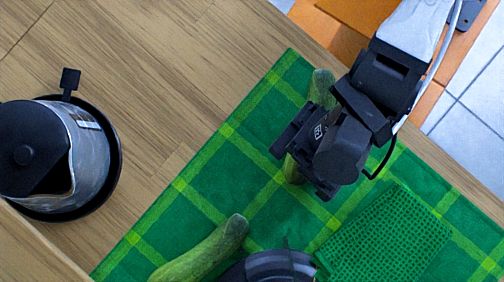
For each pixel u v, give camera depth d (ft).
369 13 4.464
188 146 4.199
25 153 3.401
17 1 4.252
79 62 4.230
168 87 4.220
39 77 4.224
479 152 7.154
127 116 4.210
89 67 4.228
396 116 3.412
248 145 4.196
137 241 4.163
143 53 4.233
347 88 3.346
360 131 3.337
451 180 4.187
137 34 4.240
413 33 3.209
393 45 3.237
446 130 7.168
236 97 4.217
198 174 4.186
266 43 4.236
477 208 4.174
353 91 3.347
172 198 4.177
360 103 3.347
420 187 4.181
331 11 4.465
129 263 4.153
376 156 4.192
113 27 4.242
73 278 2.657
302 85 4.218
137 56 4.232
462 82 7.197
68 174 4.091
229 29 4.241
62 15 4.247
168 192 4.179
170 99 4.216
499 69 7.205
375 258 4.095
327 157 3.359
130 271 4.152
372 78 3.290
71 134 3.538
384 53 3.242
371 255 4.096
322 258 4.085
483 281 4.148
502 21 7.235
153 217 4.171
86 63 4.229
